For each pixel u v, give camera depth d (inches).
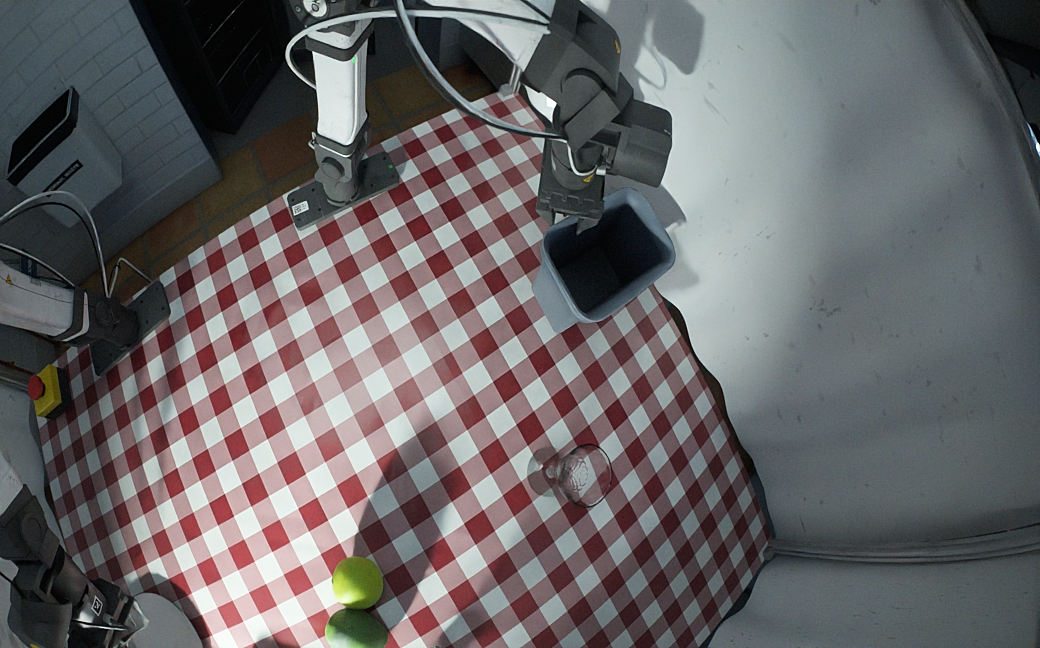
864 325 11.38
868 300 10.87
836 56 8.33
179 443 20.17
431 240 25.30
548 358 23.53
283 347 22.55
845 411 13.24
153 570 17.46
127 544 17.66
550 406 22.66
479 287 24.58
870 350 11.11
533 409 22.54
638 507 21.02
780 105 12.25
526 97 54.06
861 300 11.29
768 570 18.89
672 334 24.64
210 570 18.10
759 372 19.74
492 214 26.22
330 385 22.13
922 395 8.07
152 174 46.98
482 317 24.01
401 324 23.52
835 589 12.07
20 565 7.86
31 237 36.32
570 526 20.57
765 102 13.02
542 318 24.27
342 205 25.09
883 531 10.35
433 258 24.94
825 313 13.66
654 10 15.93
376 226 25.34
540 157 28.08
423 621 18.47
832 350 13.73
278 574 18.58
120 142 39.08
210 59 52.47
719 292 21.05
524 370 23.21
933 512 6.67
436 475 21.08
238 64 62.01
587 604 19.10
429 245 25.19
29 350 39.12
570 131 12.08
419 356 23.03
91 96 31.19
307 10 11.64
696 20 14.03
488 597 19.11
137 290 50.55
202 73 46.45
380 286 24.13
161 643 15.89
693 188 19.89
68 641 8.77
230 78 60.79
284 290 23.61
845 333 12.69
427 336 23.42
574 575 19.66
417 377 22.65
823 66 9.17
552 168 17.14
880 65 6.40
